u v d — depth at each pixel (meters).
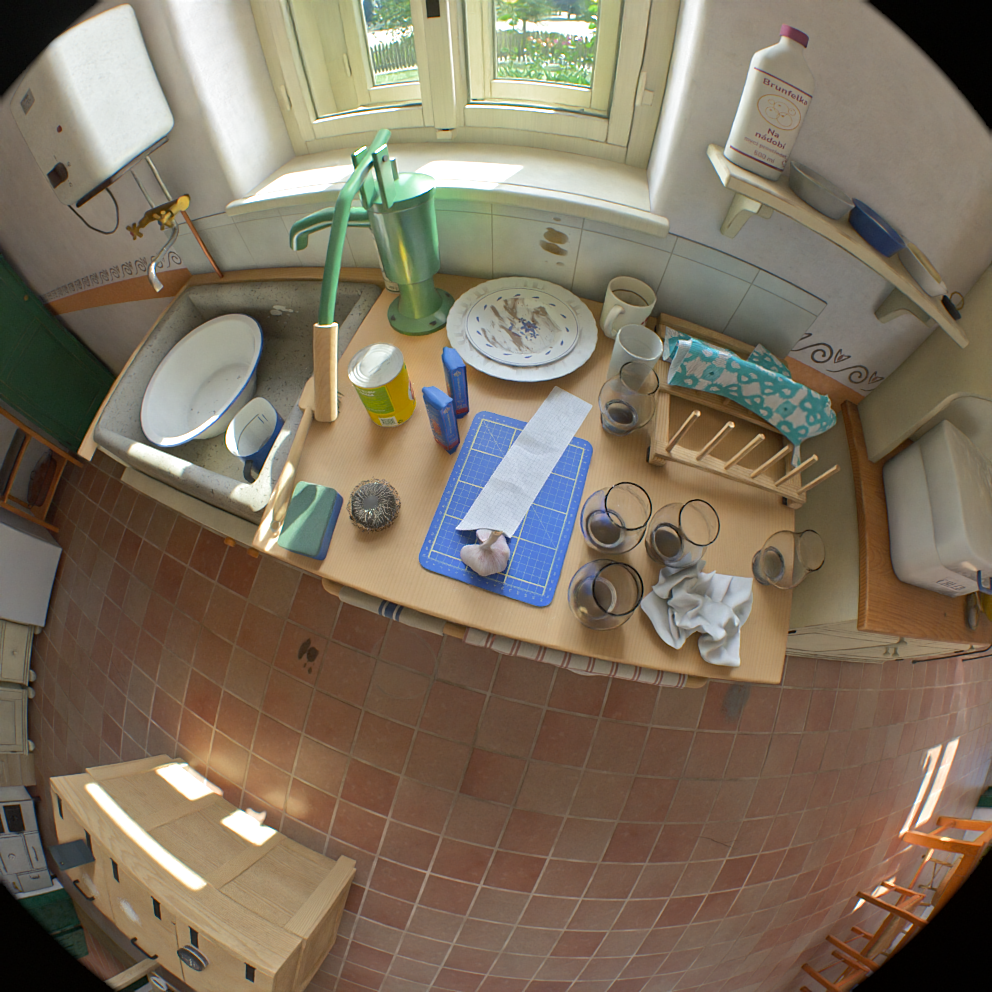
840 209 0.220
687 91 0.249
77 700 1.049
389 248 0.466
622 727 1.107
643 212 0.442
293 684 1.183
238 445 0.677
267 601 1.297
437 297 0.605
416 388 0.580
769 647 0.417
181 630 1.242
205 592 1.306
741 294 0.502
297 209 0.569
